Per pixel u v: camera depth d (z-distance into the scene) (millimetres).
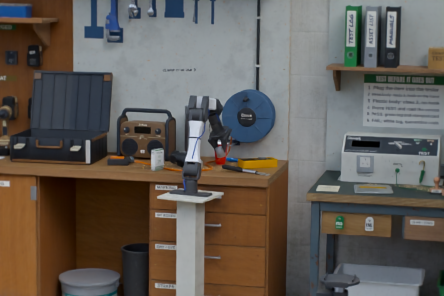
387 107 6096
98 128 6320
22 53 6491
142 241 6498
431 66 5835
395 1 6012
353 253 6265
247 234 5773
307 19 6145
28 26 6461
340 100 6144
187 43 6281
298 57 6183
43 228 6079
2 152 6282
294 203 6297
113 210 6510
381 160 5821
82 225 6562
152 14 6251
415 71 5824
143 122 6191
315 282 5649
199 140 5600
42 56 6465
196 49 6275
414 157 5784
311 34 6151
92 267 6584
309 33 6152
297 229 6313
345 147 5880
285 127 6229
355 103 6129
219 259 5822
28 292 6070
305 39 6161
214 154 6334
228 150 6221
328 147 6192
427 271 6192
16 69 6511
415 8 5996
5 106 6336
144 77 6359
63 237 6377
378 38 5921
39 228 6029
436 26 5985
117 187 6486
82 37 6403
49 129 6350
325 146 6217
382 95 6093
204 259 5839
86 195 6532
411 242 6189
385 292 5689
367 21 5840
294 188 6285
